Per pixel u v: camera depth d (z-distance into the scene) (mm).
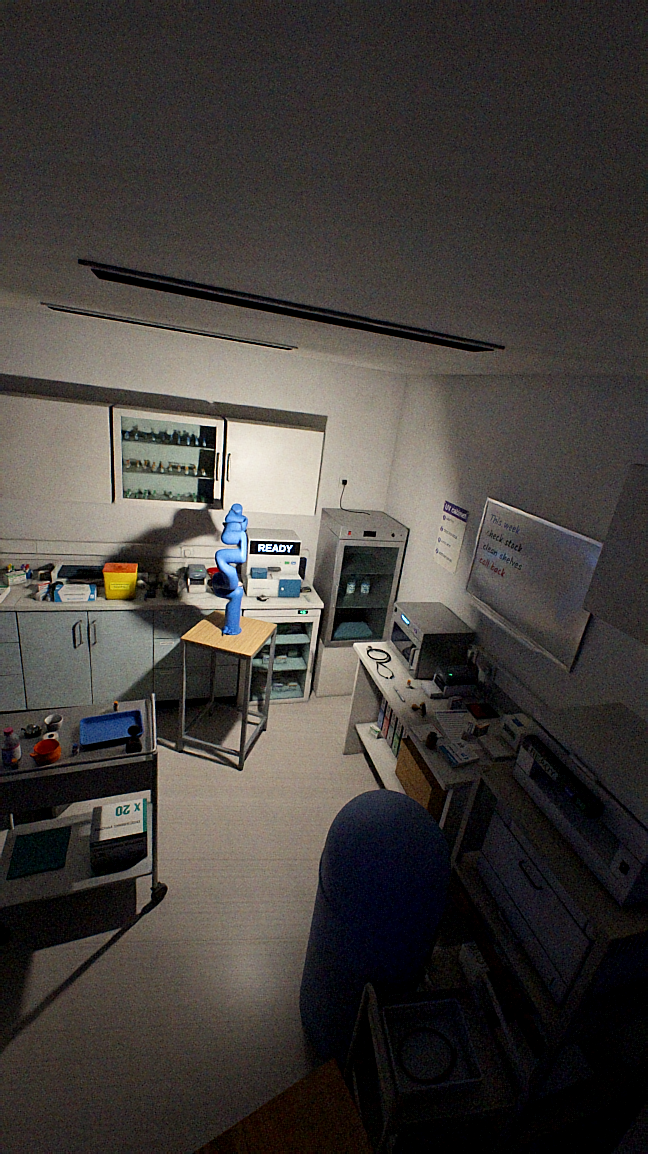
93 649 3186
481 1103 1396
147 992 1933
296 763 3230
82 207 773
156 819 2077
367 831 1583
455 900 1813
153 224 809
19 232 997
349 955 1597
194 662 3445
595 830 1428
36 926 2101
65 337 2998
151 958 2046
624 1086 1744
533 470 2381
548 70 330
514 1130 1498
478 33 307
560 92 350
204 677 3515
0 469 2877
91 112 473
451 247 711
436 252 744
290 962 2103
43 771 1827
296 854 2597
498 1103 1401
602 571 1552
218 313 1791
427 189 535
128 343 3109
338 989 1670
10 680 3099
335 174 531
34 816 2598
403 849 1536
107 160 580
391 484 3964
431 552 3322
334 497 3929
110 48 373
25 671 3106
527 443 2426
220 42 349
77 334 3011
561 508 2203
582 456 2094
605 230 575
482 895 1727
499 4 283
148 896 2285
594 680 2014
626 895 1254
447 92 368
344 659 3894
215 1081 1715
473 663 2833
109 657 3240
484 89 358
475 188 516
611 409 1957
